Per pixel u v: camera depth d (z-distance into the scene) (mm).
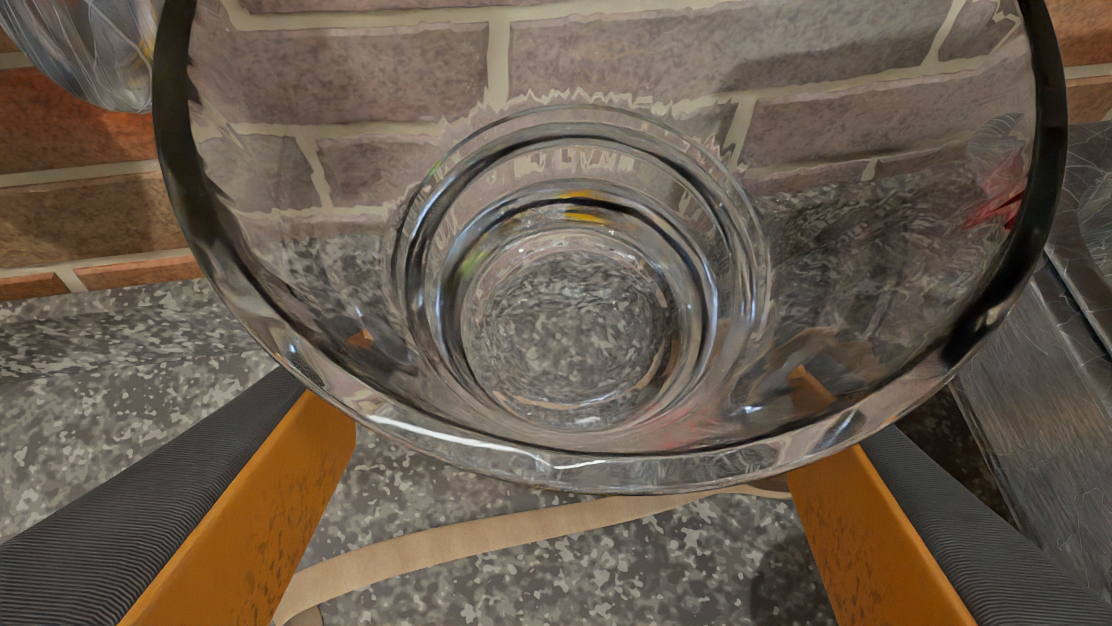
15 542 58
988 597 60
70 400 486
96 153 406
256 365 504
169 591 57
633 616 434
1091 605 60
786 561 453
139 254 477
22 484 458
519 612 432
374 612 429
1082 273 230
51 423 478
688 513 465
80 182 421
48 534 59
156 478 67
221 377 499
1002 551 66
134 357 491
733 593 442
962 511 71
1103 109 522
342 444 100
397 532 452
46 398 486
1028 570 63
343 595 433
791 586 446
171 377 497
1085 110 520
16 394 487
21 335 455
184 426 481
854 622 79
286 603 385
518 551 450
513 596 437
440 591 436
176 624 58
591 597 438
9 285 474
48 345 466
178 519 62
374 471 471
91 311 450
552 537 427
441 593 436
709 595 441
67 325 455
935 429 500
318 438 89
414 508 460
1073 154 255
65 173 417
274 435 78
